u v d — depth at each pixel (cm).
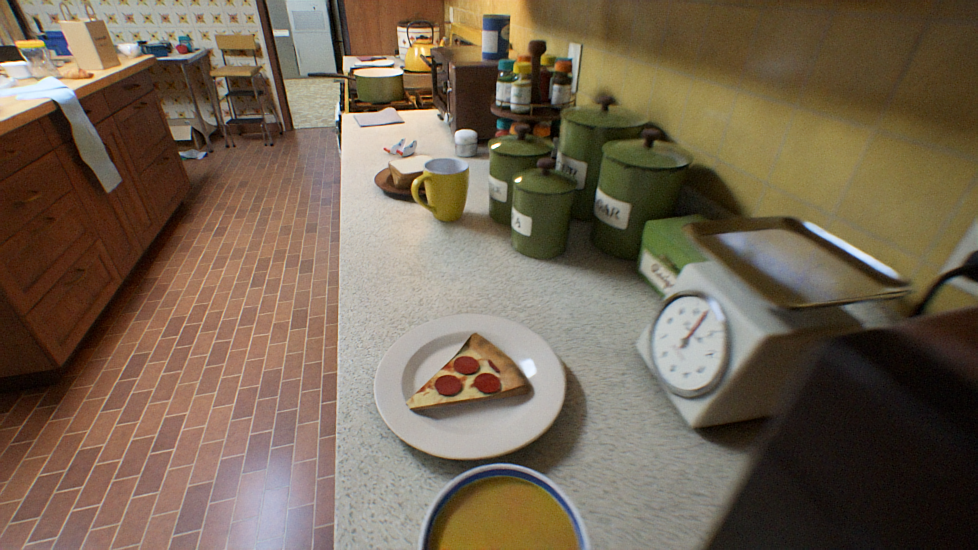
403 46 246.9
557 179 72.8
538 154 79.5
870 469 12.6
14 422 154.4
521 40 151.3
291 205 303.4
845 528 13.6
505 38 118.9
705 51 72.5
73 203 180.5
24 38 220.4
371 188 101.9
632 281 72.1
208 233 268.8
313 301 214.6
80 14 361.5
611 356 57.6
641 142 74.7
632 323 63.2
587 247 81.1
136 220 226.0
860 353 13.0
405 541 38.3
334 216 290.7
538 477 38.5
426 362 55.2
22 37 219.6
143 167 240.0
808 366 14.1
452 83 120.7
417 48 216.1
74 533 124.3
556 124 107.7
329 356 183.8
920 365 12.6
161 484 136.6
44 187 165.7
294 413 159.6
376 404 48.0
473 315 60.8
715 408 45.7
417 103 181.0
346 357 56.6
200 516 128.8
